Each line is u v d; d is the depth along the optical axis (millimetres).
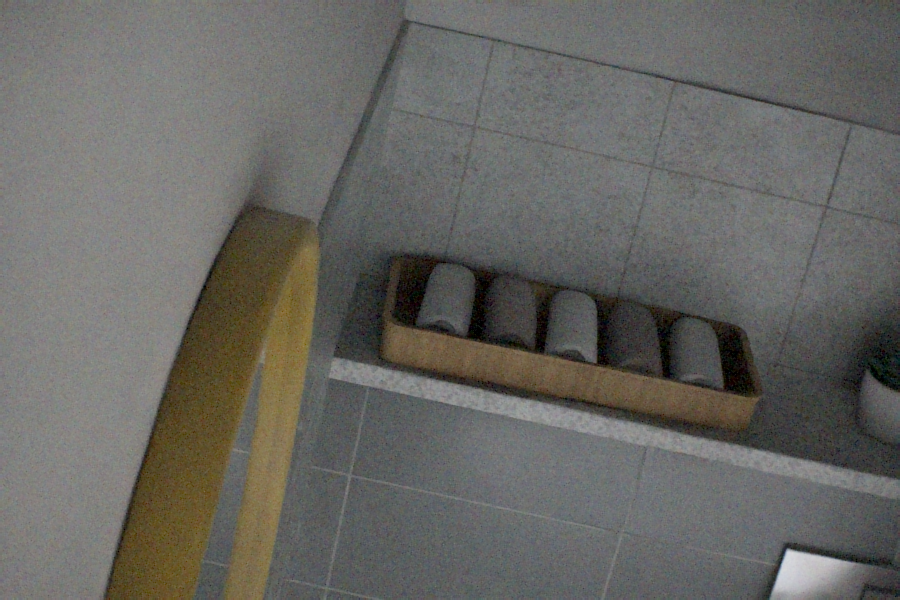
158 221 501
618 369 1690
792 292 1842
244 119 649
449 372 1700
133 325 497
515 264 1853
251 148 693
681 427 1707
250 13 598
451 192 1824
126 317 482
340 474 1760
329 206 1220
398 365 1704
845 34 1725
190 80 501
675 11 1730
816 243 1816
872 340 1858
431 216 1838
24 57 307
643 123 1775
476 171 1812
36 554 421
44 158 341
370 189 1704
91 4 351
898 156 1767
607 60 1758
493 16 1748
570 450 1727
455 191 1823
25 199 332
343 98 1153
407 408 1721
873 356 1866
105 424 485
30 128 324
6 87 299
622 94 1764
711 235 1821
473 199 1826
